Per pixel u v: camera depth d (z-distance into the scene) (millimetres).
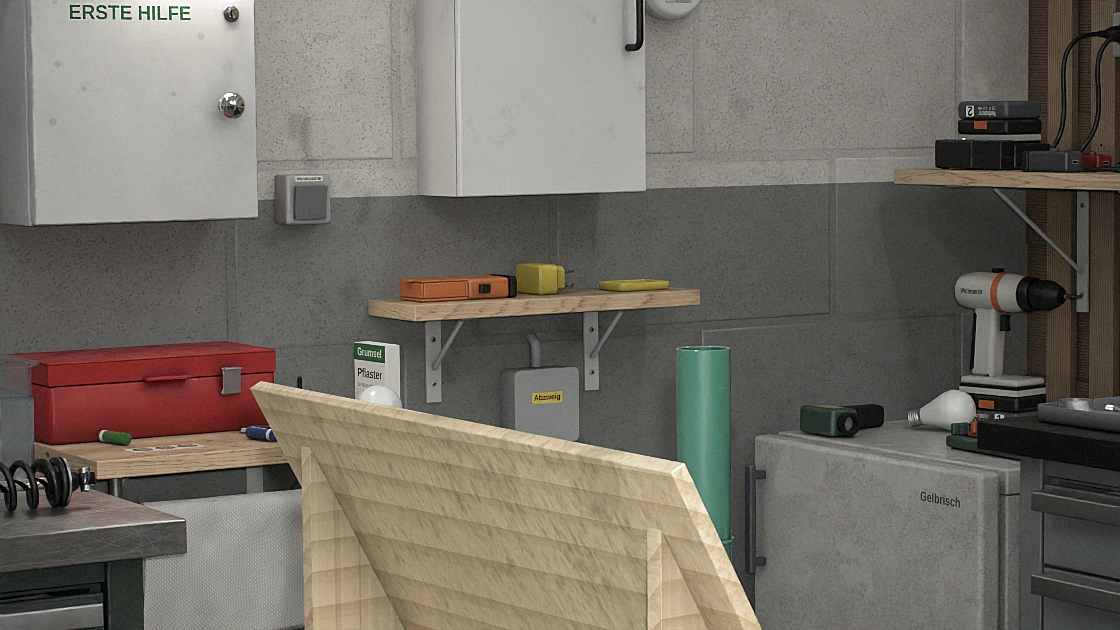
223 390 3175
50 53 3102
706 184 3788
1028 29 4104
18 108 3133
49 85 3104
